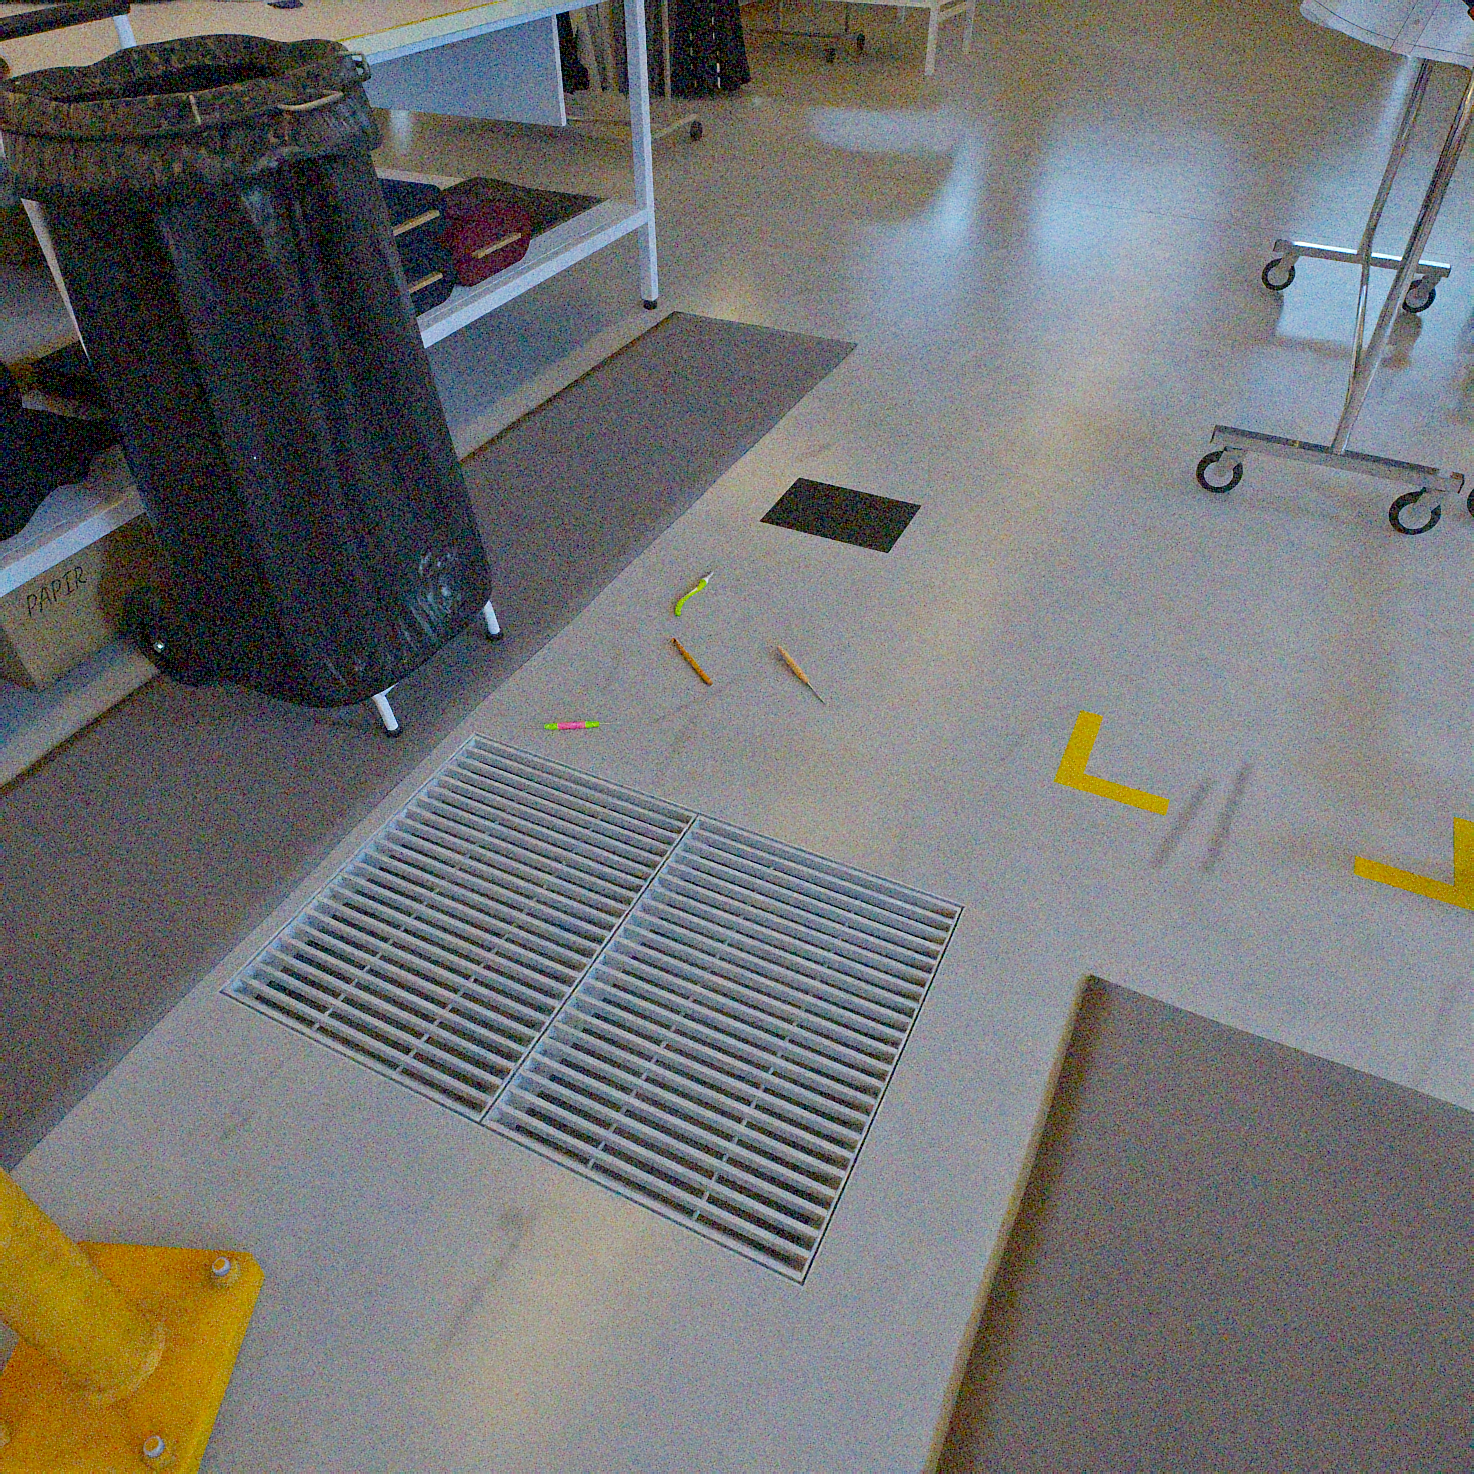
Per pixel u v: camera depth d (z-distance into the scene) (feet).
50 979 4.812
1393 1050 4.517
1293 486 8.103
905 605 6.963
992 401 9.206
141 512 6.239
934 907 5.167
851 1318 3.753
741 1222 4.015
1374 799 5.628
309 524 5.193
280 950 5.057
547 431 8.796
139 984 4.792
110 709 6.219
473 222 8.381
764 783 5.753
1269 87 18.845
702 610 6.936
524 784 5.786
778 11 22.011
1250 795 5.659
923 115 17.093
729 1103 4.379
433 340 8.058
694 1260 3.907
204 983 4.819
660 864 5.342
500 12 7.183
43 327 8.110
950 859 5.344
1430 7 7.462
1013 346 10.091
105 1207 4.052
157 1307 3.686
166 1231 3.985
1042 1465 3.393
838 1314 3.764
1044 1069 4.475
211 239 4.357
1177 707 6.193
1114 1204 4.027
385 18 6.736
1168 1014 4.645
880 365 9.775
